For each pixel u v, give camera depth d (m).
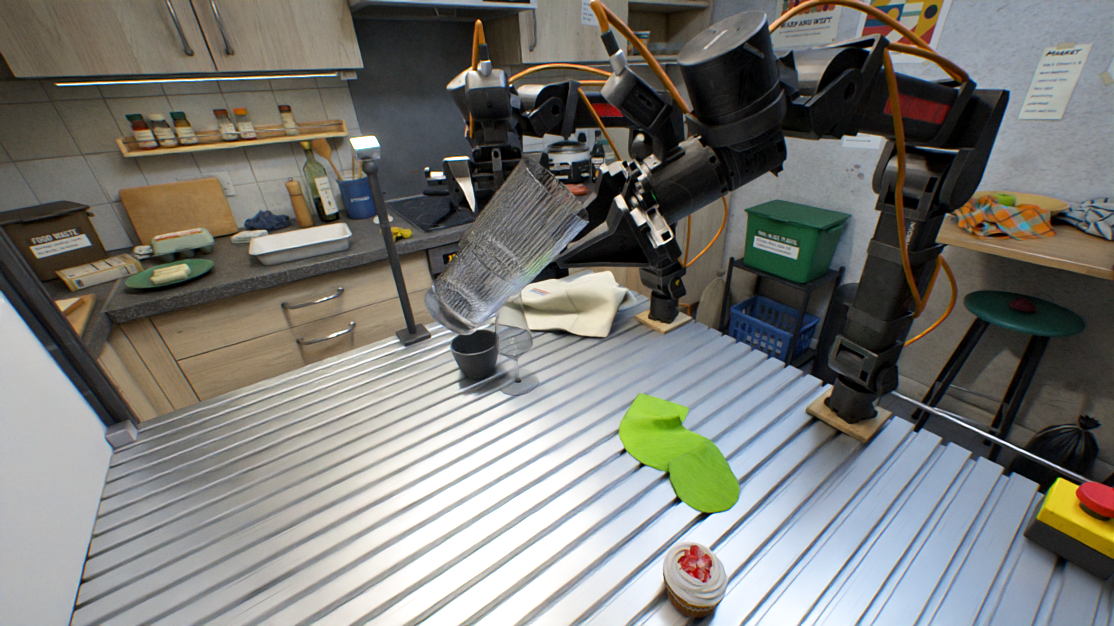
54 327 0.620
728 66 0.291
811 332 2.274
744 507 0.561
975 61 1.507
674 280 0.879
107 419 0.696
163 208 1.472
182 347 1.228
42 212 1.224
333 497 0.597
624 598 0.470
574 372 0.824
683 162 0.344
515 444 0.670
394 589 0.487
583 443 0.667
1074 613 0.442
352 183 1.629
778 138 0.330
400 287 0.888
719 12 2.181
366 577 0.499
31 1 1.006
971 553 0.499
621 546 0.534
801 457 0.628
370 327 1.525
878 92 0.365
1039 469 1.497
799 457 0.629
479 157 0.507
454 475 0.622
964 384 1.837
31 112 1.267
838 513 0.550
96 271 1.217
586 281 1.026
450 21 1.801
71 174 1.358
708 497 0.573
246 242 1.492
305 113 1.639
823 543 0.528
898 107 0.360
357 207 1.675
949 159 0.462
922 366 1.946
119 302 1.117
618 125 0.663
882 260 0.545
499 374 0.829
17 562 0.434
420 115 1.873
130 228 1.482
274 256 1.293
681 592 0.436
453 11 1.573
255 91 1.534
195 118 1.470
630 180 0.362
